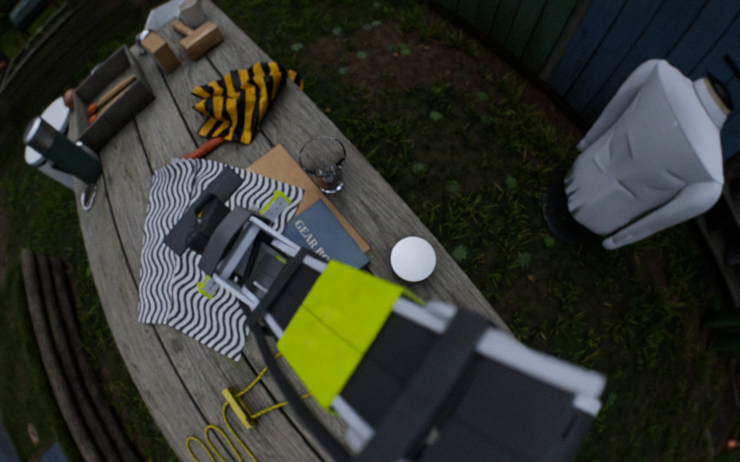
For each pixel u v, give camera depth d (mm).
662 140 587
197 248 288
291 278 239
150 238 579
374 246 557
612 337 1119
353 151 617
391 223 568
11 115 1651
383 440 89
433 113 1504
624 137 763
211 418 470
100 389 1084
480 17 1472
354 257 534
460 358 96
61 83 1898
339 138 628
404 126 1470
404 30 1711
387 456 84
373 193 588
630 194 800
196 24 803
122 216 605
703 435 800
